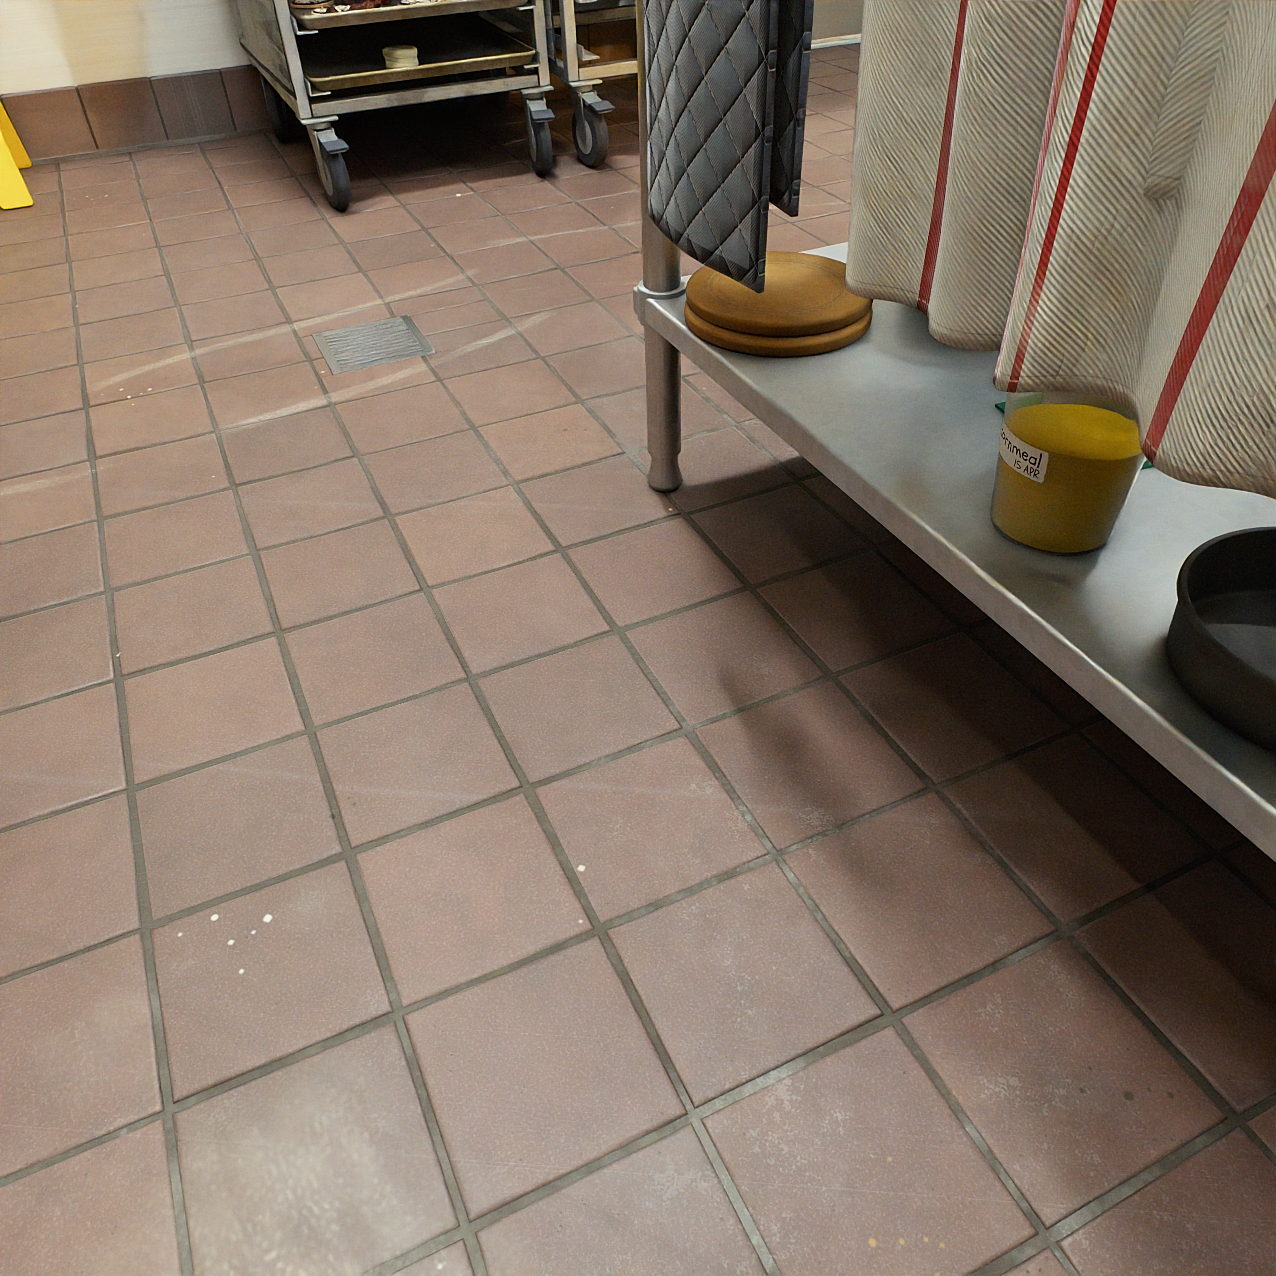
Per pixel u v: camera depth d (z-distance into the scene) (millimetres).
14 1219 637
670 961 762
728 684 989
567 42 2100
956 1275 601
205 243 1950
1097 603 683
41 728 964
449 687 996
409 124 2562
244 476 1300
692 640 1039
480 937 782
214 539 1197
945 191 531
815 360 966
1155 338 444
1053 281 453
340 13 1875
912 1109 675
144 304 1731
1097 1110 671
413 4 1919
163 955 776
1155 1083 683
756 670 1003
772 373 948
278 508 1242
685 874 822
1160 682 624
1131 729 624
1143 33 391
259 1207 638
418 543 1179
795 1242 616
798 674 997
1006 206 488
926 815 860
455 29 2357
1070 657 654
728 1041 713
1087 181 426
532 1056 708
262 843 856
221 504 1254
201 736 953
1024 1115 670
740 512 1213
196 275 1826
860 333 994
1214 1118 665
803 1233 620
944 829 848
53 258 1908
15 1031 732
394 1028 727
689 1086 690
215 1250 620
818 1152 655
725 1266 607
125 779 914
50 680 1016
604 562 1143
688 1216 628
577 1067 702
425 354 1557
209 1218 634
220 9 2363
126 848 855
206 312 1699
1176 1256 605
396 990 751
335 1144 666
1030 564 717
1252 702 570
